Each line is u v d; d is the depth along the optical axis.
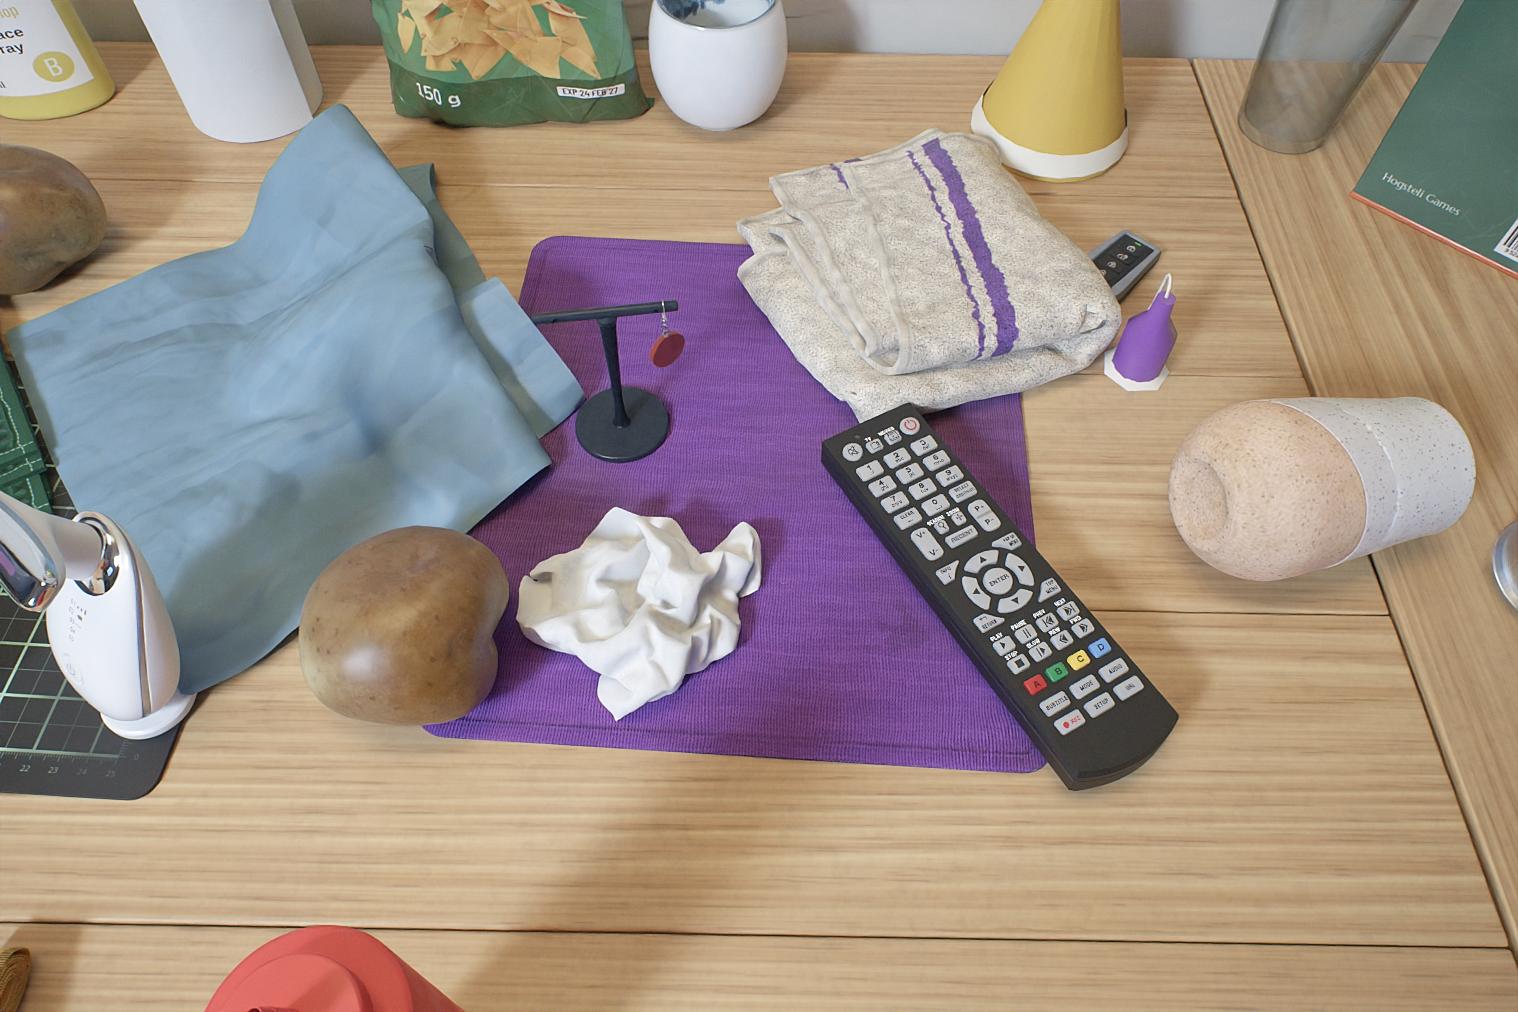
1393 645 0.512
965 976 0.427
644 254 0.656
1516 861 0.455
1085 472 0.568
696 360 0.608
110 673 0.431
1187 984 0.426
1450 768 0.481
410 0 0.637
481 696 0.463
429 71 0.686
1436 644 0.512
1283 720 0.490
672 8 0.694
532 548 0.536
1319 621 0.519
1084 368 0.610
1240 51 0.800
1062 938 0.437
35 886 0.444
